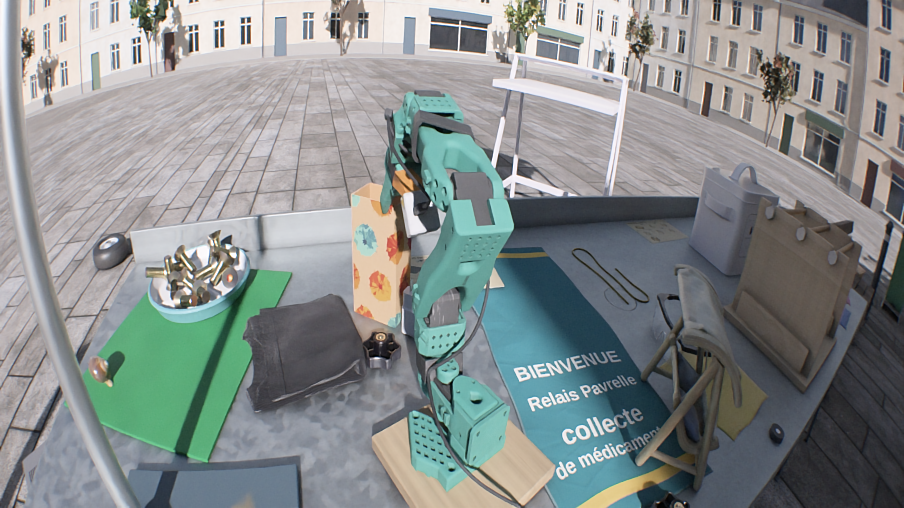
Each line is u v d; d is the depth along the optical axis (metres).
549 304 0.678
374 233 0.554
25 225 0.130
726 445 0.407
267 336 0.523
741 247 0.813
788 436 0.396
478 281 0.347
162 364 0.449
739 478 0.360
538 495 0.375
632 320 0.652
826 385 0.471
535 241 0.889
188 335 0.508
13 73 0.102
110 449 0.209
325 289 0.661
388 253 0.555
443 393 0.383
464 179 0.301
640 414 0.467
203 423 0.390
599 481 0.386
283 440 0.403
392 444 0.398
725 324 0.651
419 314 0.378
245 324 0.551
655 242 0.957
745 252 0.826
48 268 0.154
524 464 0.386
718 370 0.316
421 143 0.346
